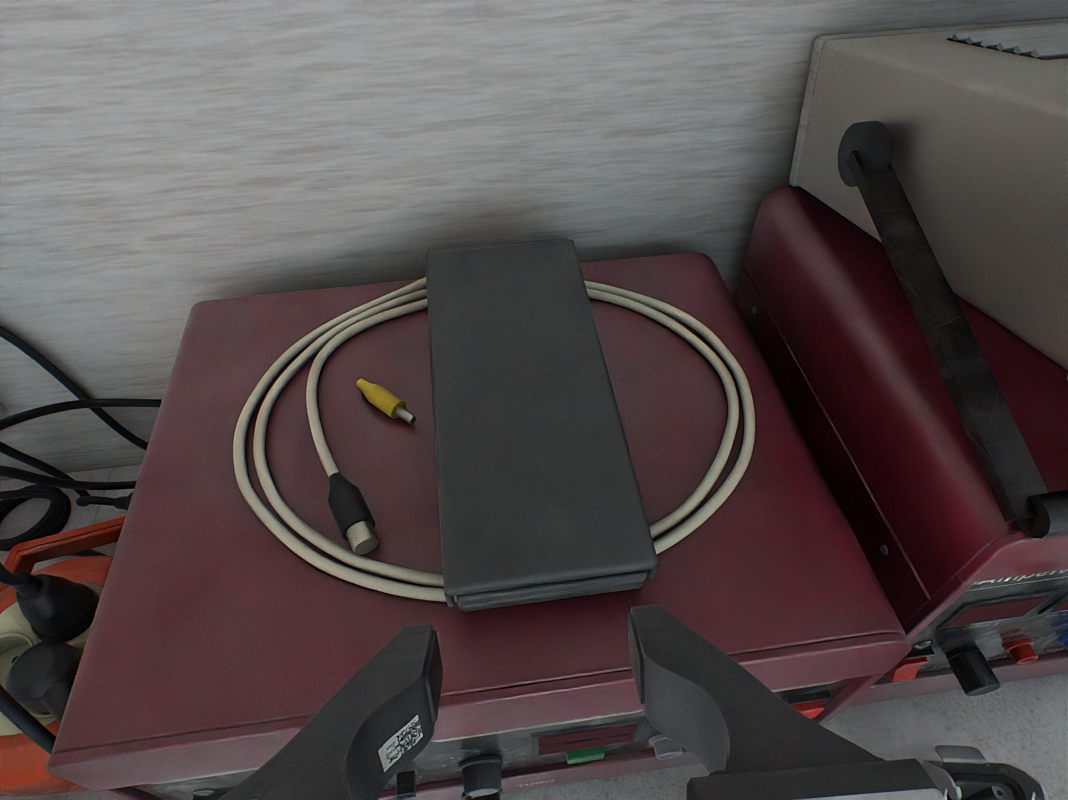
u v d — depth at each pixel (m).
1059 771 0.436
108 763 0.268
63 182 0.408
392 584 0.303
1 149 0.388
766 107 0.432
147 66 0.365
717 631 0.291
